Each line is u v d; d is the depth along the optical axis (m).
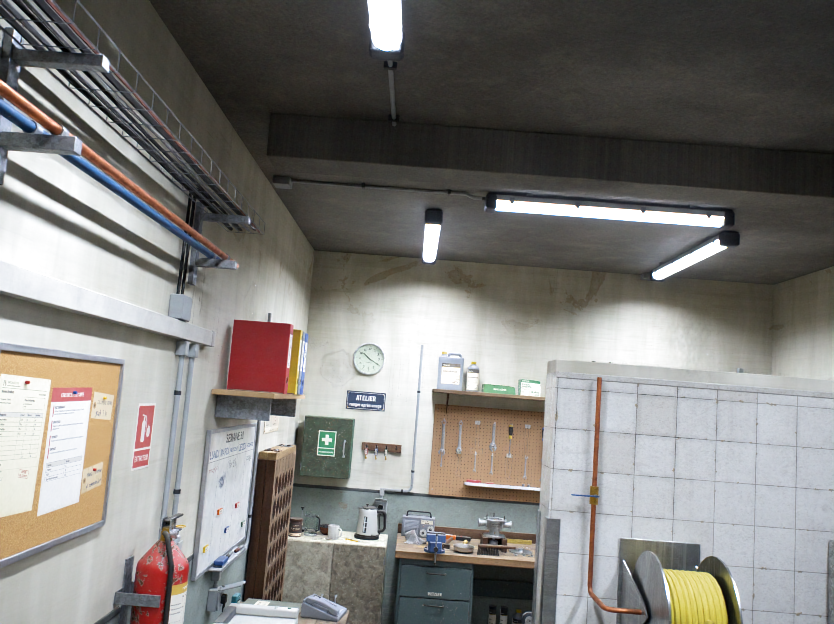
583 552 2.710
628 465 2.747
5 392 1.504
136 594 2.194
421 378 5.575
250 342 3.279
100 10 1.821
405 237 4.984
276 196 4.106
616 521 2.723
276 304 4.341
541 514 2.865
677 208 3.737
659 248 4.730
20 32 1.384
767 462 2.748
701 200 3.033
